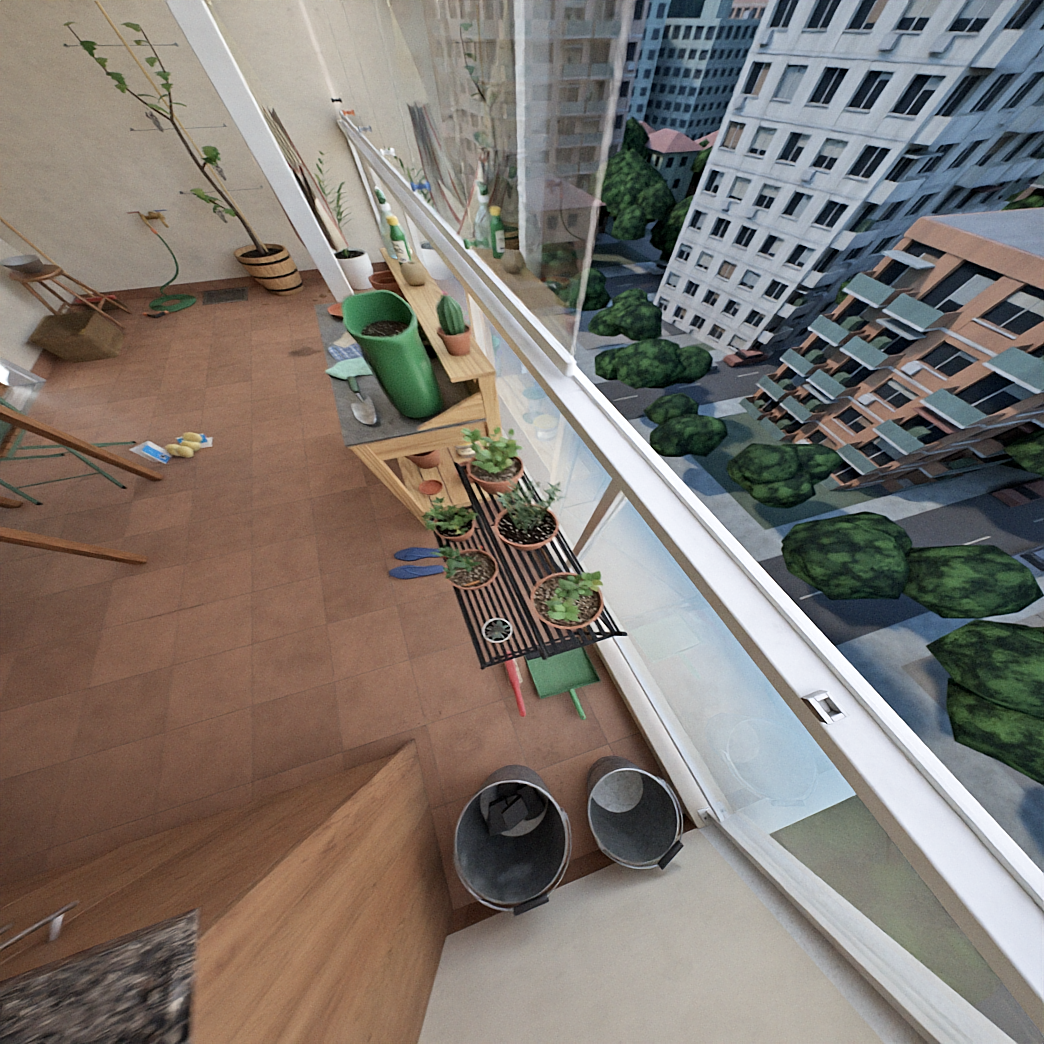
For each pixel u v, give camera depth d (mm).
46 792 1114
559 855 895
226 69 857
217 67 851
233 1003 418
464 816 952
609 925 782
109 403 2221
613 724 1226
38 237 2525
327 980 540
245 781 1131
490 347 2608
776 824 1075
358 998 578
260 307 2951
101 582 1524
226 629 1410
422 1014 697
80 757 1166
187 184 2487
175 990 375
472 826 1000
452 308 724
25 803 1098
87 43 1806
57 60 1919
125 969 380
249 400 2243
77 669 1322
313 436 2054
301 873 576
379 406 997
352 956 601
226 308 2939
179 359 2505
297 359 2510
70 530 1677
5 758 1164
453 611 1455
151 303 2962
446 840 1052
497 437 1079
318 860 618
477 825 1025
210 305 2968
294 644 1377
